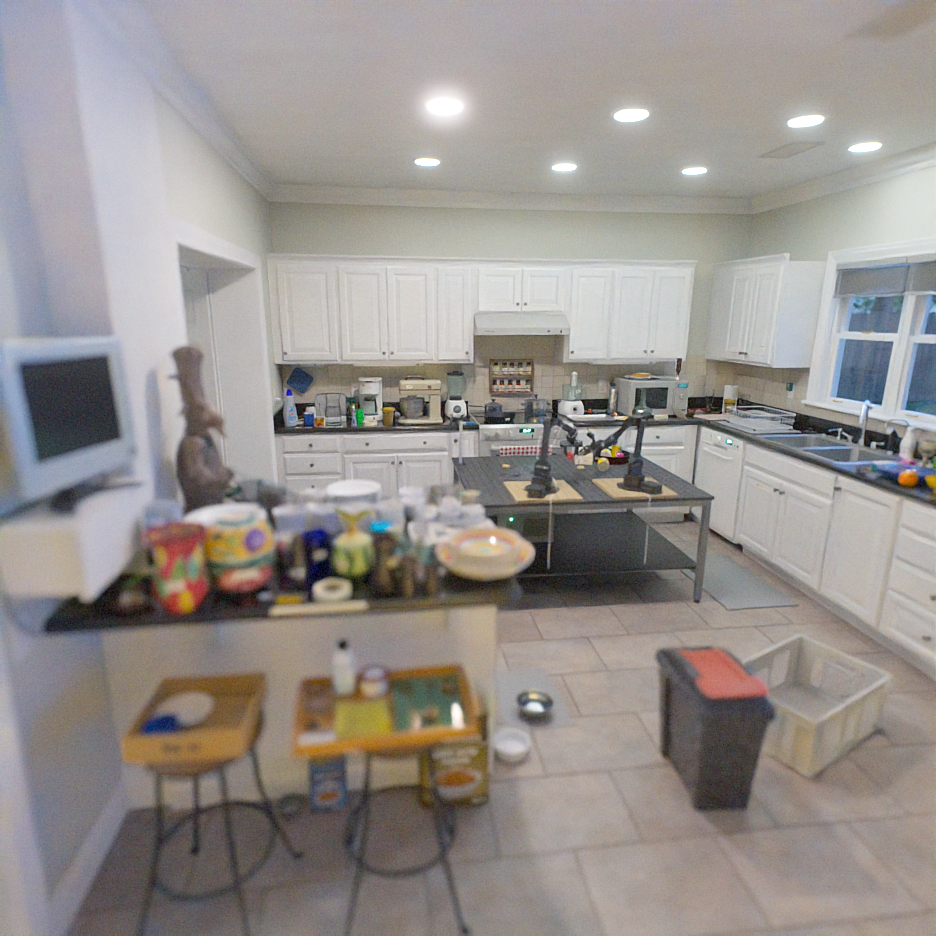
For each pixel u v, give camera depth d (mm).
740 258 5404
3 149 1659
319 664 2219
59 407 1621
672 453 5085
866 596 3389
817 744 2429
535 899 1930
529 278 4877
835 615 3730
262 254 4429
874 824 2232
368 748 1646
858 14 2023
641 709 2833
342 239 4916
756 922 1873
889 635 3244
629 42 2201
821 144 3531
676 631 3524
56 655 1829
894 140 3500
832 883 2004
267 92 2723
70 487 1710
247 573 1860
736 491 4572
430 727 1715
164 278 2328
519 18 2022
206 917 1877
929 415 3766
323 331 4756
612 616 3685
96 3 1812
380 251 4977
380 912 1888
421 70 2454
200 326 4088
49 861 1783
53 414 1601
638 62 2374
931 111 3008
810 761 2427
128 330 1980
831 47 2265
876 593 3317
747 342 4897
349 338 4801
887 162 3878
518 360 5344
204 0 1935
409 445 4760
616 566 3834
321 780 2220
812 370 4621
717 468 4819
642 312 5074
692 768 2258
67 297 1843
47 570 1573
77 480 1678
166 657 2131
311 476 4722
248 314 4227
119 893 1956
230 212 3507
